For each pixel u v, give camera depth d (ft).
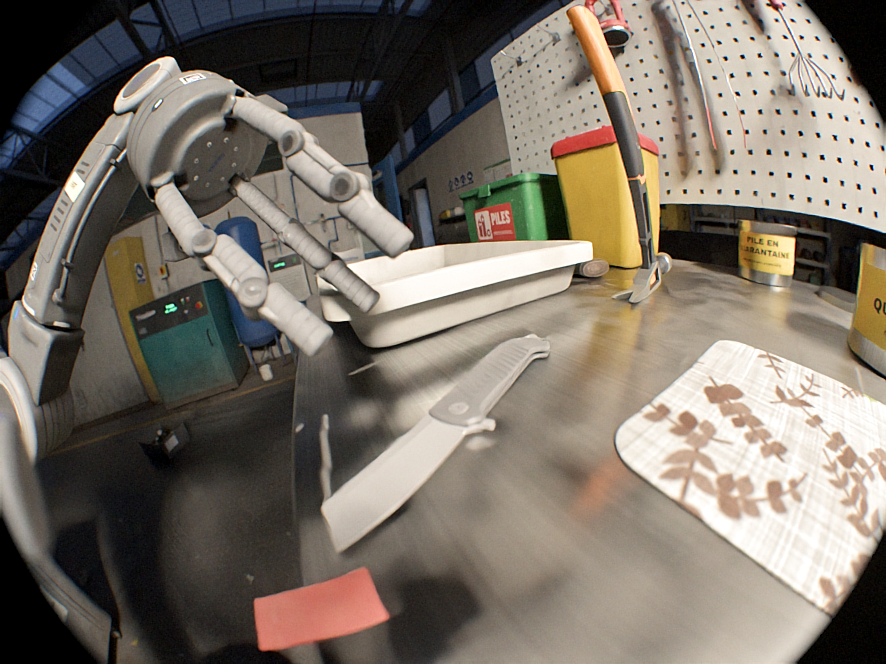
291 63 22.120
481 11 17.054
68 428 0.268
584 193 1.406
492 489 0.296
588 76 1.434
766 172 0.688
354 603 0.169
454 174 12.238
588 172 1.318
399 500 0.281
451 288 0.718
